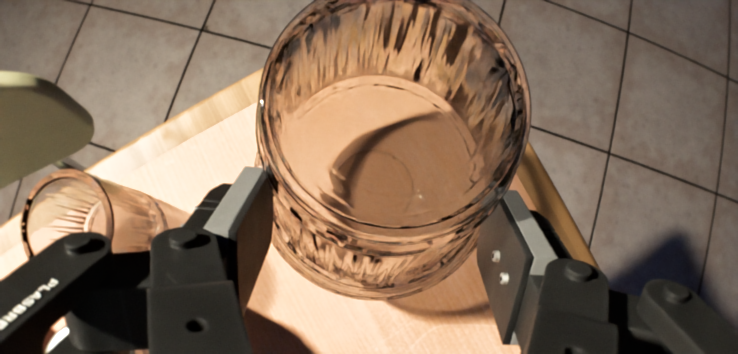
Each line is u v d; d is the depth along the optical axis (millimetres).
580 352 61
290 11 1047
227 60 1026
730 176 1038
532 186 257
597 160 1028
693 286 997
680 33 1085
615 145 1034
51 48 1017
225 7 1044
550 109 1039
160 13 1037
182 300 63
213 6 1044
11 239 241
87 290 75
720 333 73
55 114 361
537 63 1053
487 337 244
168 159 250
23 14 1027
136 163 250
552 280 86
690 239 1012
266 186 121
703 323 75
